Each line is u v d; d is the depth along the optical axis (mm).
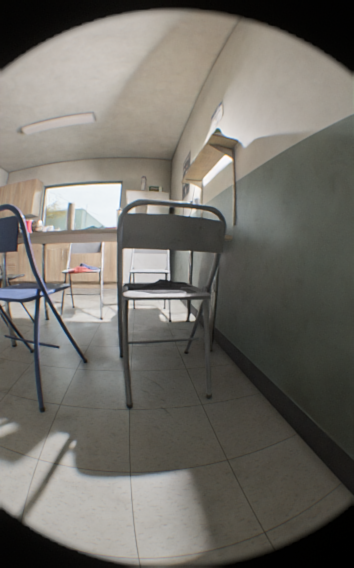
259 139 753
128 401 702
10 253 2832
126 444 510
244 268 1034
